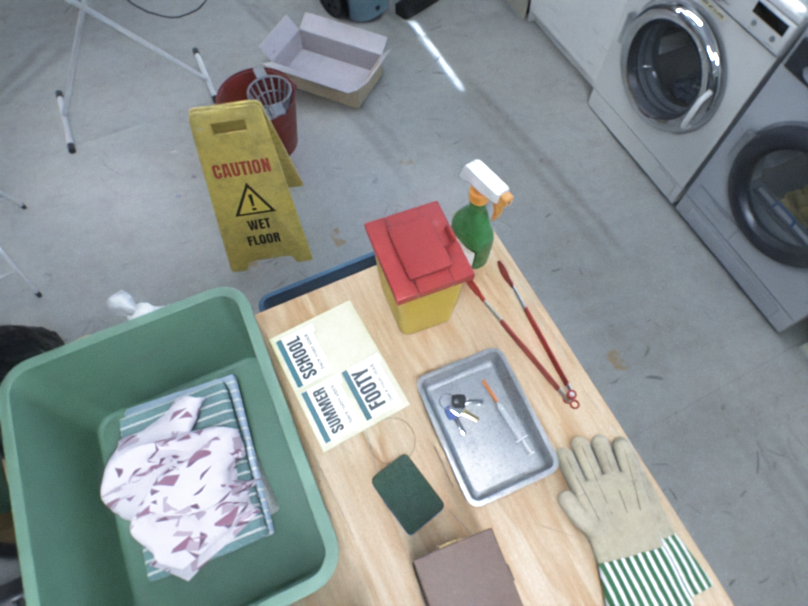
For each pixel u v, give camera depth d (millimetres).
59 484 671
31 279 1951
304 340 898
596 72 2310
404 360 888
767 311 1886
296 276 1975
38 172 2175
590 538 752
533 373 882
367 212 2108
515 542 766
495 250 987
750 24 1528
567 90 2431
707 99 1729
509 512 785
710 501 1643
